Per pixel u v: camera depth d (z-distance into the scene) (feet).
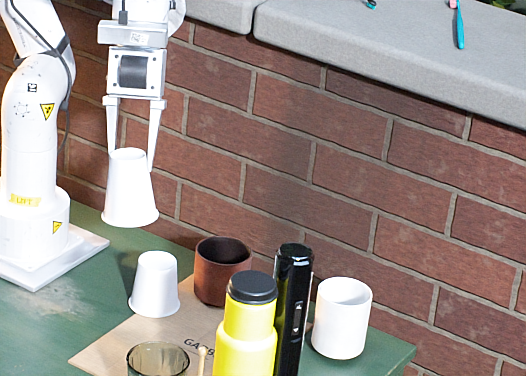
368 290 6.539
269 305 5.606
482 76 6.118
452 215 6.515
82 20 7.308
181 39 7.003
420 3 6.819
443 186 6.486
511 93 6.043
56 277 6.936
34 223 6.875
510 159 6.249
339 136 6.698
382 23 6.540
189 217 7.392
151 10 6.331
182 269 7.140
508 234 6.390
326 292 6.604
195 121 7.141
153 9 6.334
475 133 6.297
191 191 7.321
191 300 6.875
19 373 6.253
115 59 6.379
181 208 7.400
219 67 6.937
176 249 7.303
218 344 5.714
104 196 7.670
